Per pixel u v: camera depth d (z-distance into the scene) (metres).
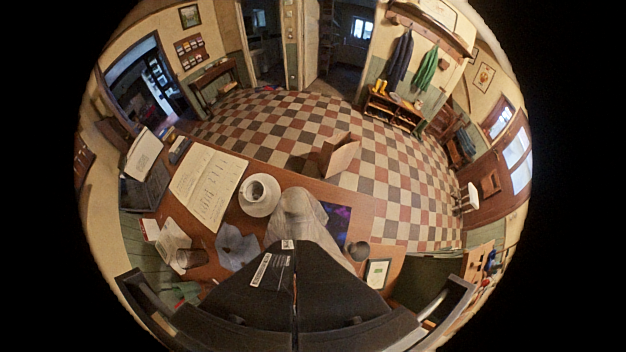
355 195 0.348
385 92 1.372
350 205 0.333
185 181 0.352
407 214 0.931
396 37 0.663
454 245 0.502
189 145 0.468
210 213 0.301
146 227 0.166
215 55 1.347
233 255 0.236
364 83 1.508
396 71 1.020
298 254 0.060
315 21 1.153
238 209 0.327
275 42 2.675
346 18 1.825
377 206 1.018
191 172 0.374
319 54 2.034
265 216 0.320
